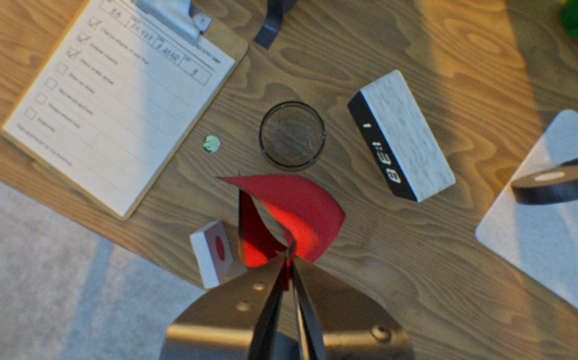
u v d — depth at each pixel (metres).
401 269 0.439
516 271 0.436
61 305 1.296
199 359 0.064
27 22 0.430
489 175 0.431
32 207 1.277
